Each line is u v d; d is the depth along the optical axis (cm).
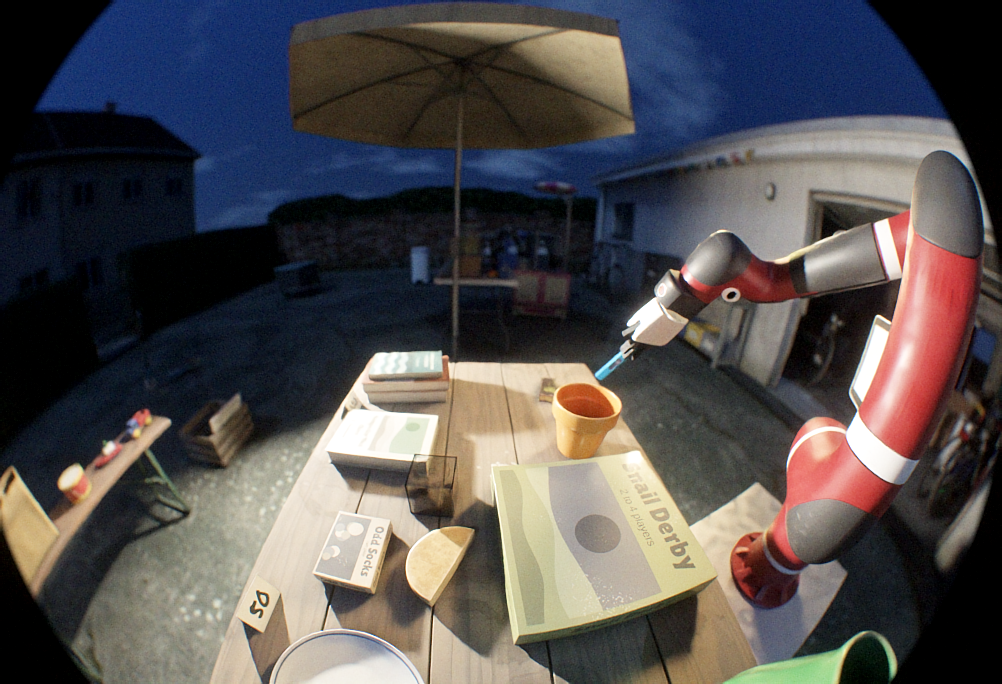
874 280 19.3
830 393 217.1
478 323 371.3
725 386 239.3
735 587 36.6
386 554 39.3
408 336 324.8
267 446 151.4
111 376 184.7
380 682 20.5
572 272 810.9
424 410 76.6
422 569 35.3
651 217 450.2
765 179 202.1
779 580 30.3
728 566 41.6
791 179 168.1
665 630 26.2
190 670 29.4
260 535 97.4
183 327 345.3
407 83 151.4
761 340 242.0
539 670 23.8
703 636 23.5
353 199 747.1
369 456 55.1
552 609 27.7
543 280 376.9
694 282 44.5
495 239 702.1
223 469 126.3
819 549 16.2
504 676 23.2
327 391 215.0
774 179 189.9
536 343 318.7
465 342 314.3
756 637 24.9
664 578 29.6
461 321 376.3
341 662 21.8
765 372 235.6
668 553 33.1
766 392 227.2
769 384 236.1
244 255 586.1
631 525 38.7
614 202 585.4
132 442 71.1
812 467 23.1
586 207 785.5
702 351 320.0
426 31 89.5
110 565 41.8
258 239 632.5
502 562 37.8
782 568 30.3
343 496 48.8
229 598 65.1
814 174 138.8
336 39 79.2
